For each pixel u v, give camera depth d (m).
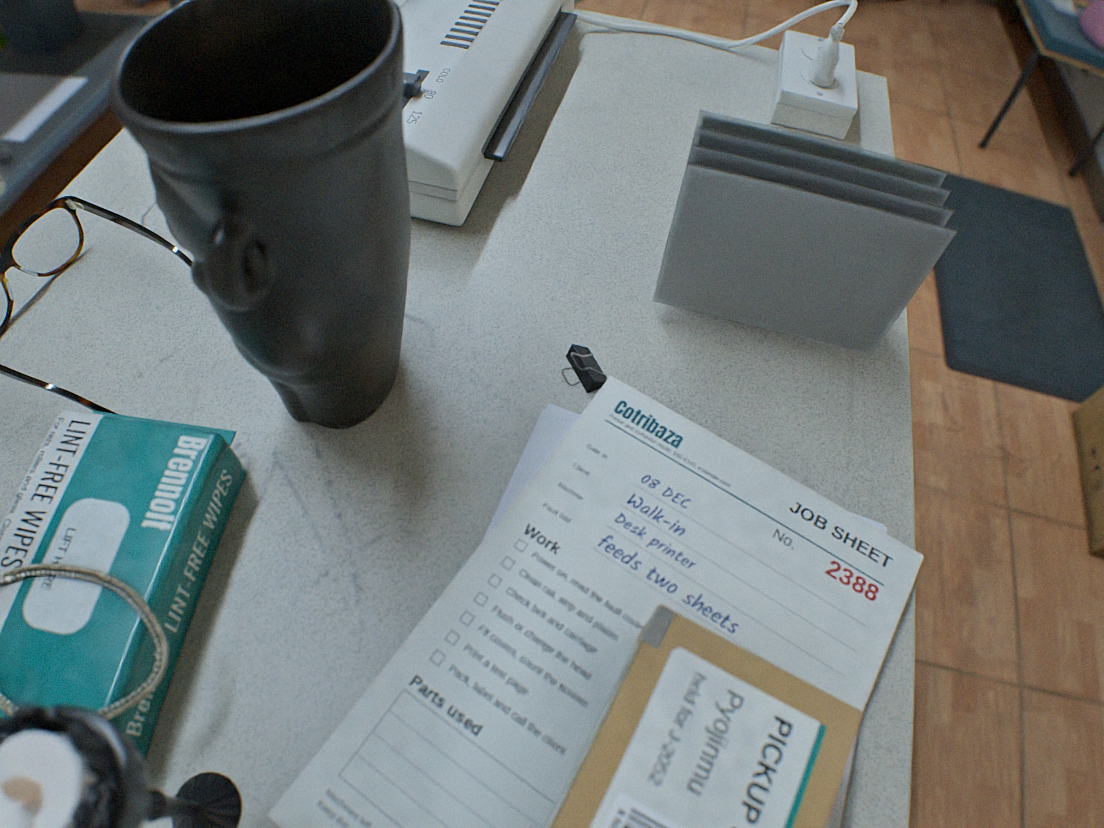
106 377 0.408
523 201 0.510
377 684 0.313
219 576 0.346
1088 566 1.343
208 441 0.337
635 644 0.322
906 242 0.358
